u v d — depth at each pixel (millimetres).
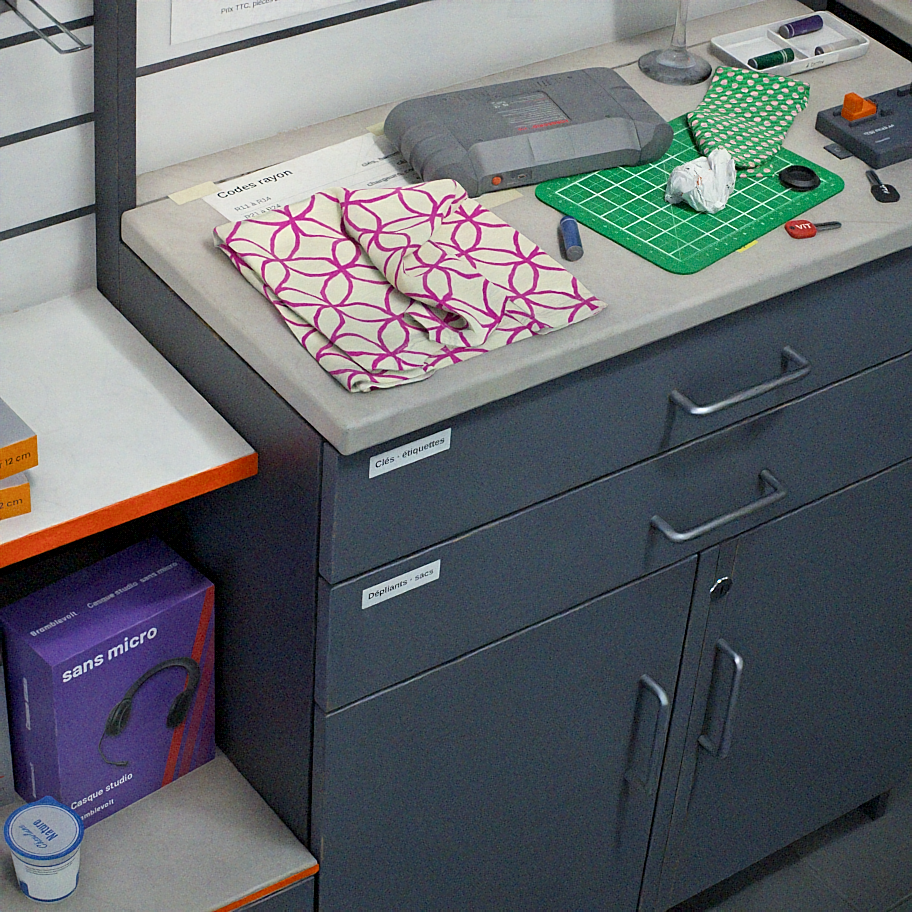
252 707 2017
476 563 1923
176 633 1966
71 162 1932
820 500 2204
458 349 1813
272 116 2045
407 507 1832
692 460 2038
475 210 1969
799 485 2166
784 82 2190
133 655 1938
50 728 1917
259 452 1851
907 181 2096
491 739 2070
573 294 1885
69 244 1976
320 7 2012
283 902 2005
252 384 1825
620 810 2272
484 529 1907
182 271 1873
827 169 2099
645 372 1931
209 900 1952
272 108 2041
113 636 1908
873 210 2048
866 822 2681
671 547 2087
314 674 1900
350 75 2077
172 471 1820
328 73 2060
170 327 1919
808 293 2017
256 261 1855
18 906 1921
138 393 1898
